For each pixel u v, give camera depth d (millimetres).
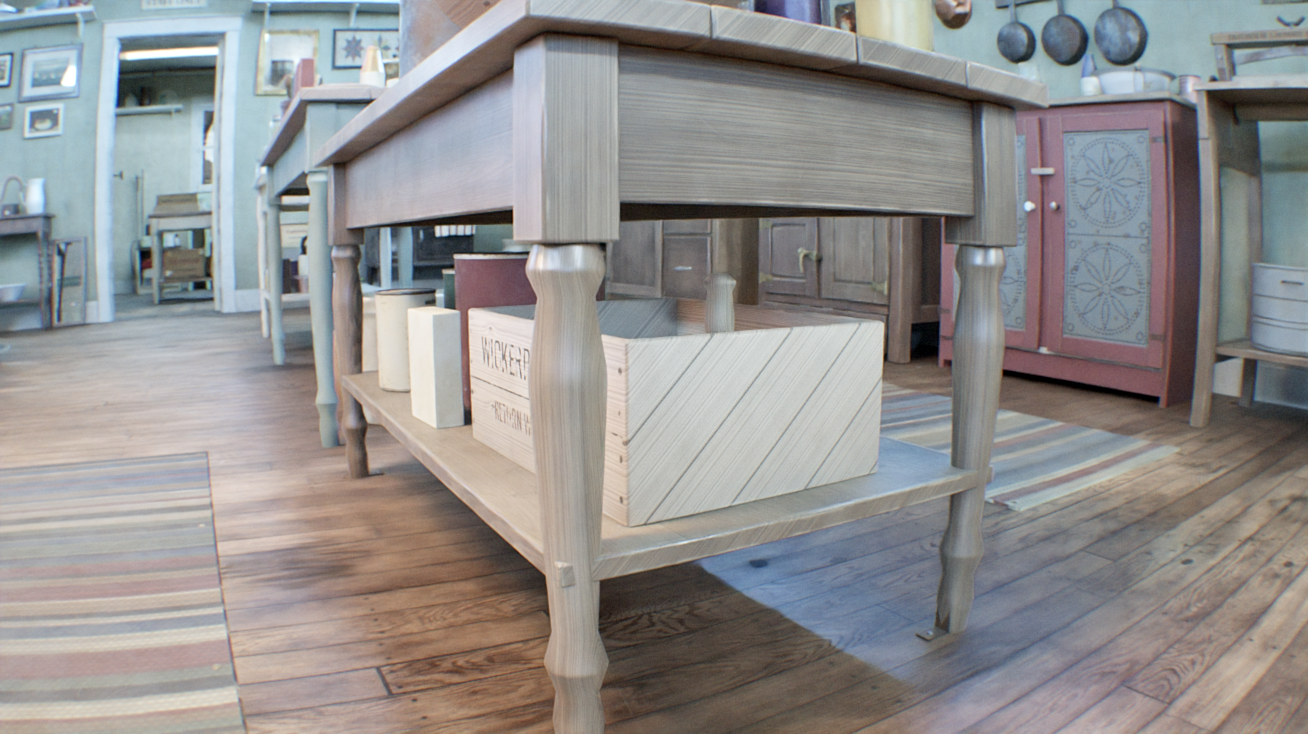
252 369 2855
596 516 634
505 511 750
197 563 1055
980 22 2944
